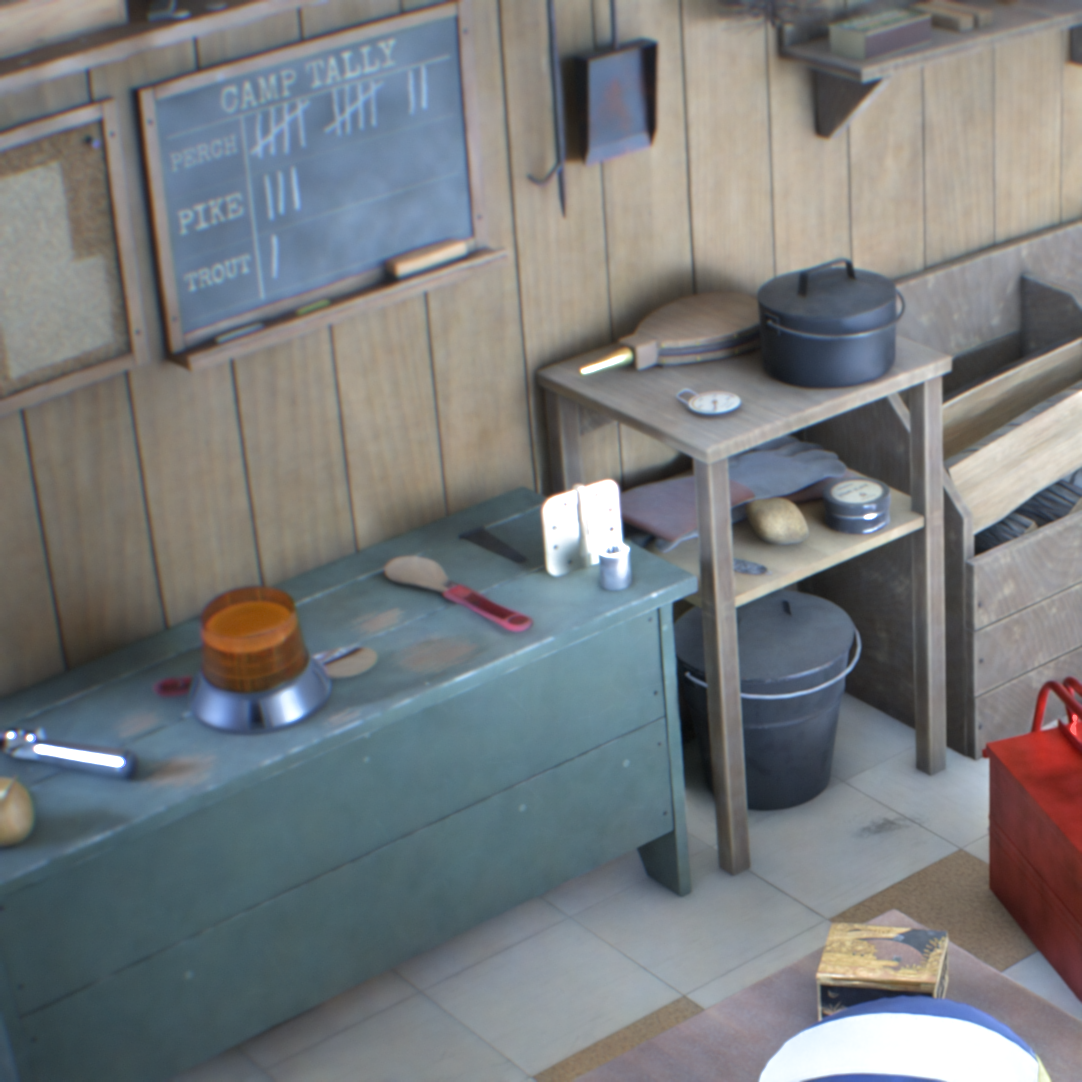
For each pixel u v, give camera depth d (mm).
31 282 2717
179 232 2826
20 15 2428
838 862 3420
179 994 2848
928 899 3348
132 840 2725
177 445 2951
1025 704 3650
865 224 3577
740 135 3358
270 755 2788
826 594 3727
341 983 3013
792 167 3443
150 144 2746
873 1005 1660
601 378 3245
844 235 3558
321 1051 3090
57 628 2929
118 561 2955
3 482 2803
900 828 3486
